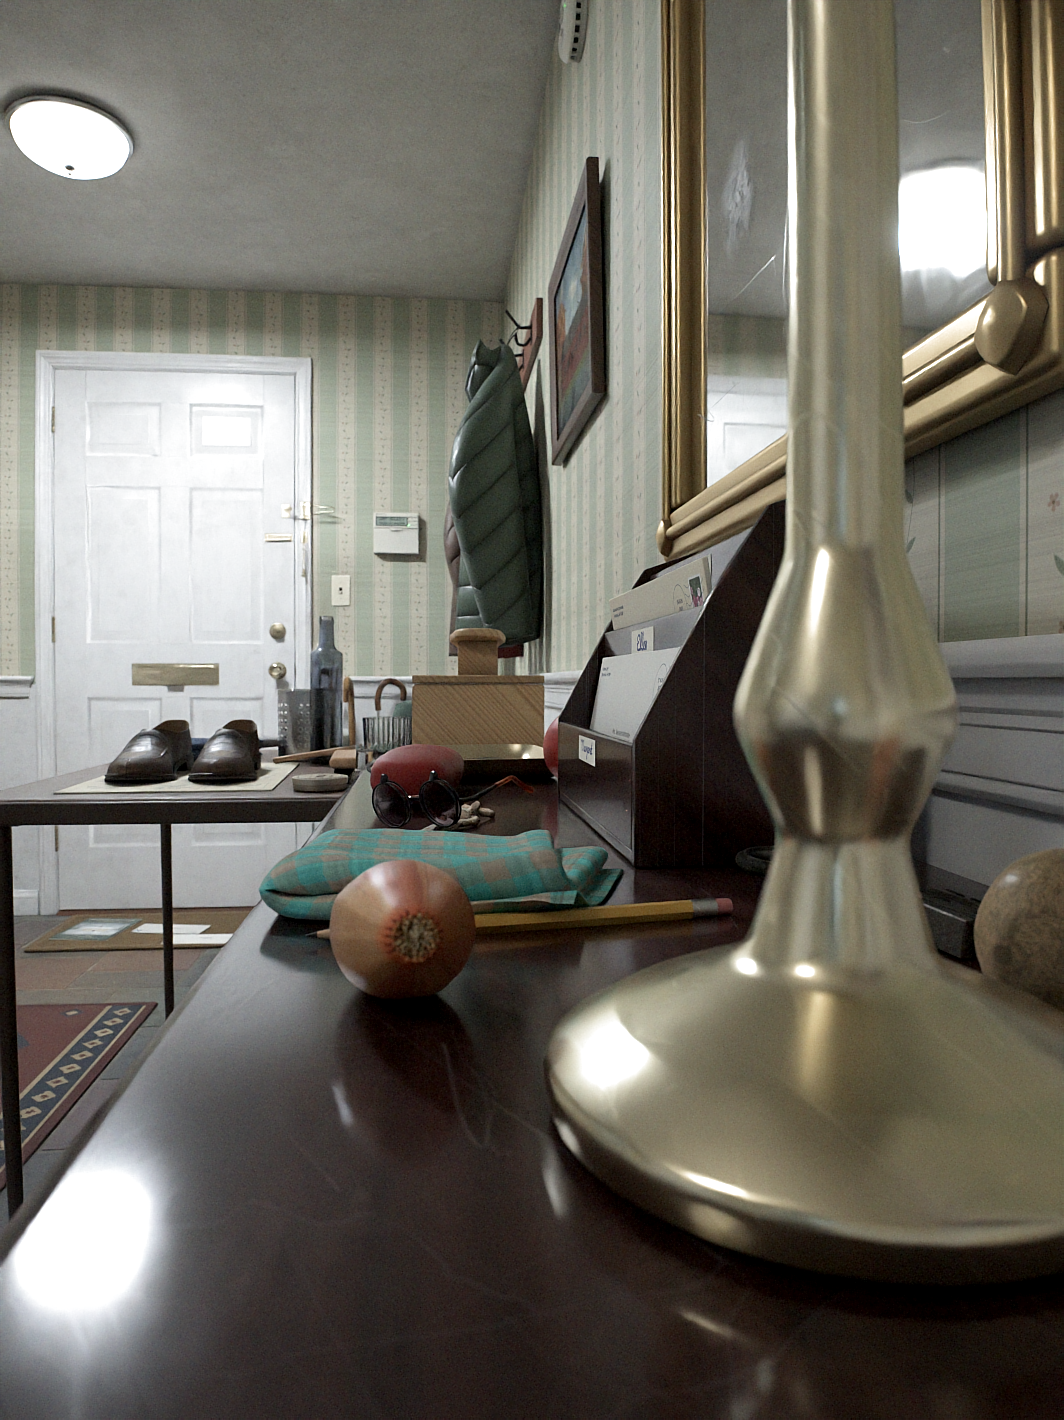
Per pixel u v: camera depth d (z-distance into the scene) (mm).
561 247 1663
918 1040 157
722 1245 143
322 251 3003
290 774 1466
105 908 3311
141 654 3302
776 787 180
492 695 1279
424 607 3424
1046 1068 155
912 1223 128
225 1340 121
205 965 2710
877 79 173
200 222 2795
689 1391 112
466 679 1275
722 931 329
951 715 171
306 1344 120
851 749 167
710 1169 141
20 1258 137
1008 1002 175
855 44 173
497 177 2556
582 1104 165
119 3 1847
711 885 405
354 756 1360
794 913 178
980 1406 109
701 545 833
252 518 3342
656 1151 147
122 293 3254
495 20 1923
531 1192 159
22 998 2398
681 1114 152
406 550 3374
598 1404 110
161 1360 117
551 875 339
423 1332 123
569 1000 258
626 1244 144
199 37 1961
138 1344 120
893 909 173
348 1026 237
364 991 264
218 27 1931
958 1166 135
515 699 1282
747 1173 139
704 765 442
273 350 3328
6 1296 128
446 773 658
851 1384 113
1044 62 349
